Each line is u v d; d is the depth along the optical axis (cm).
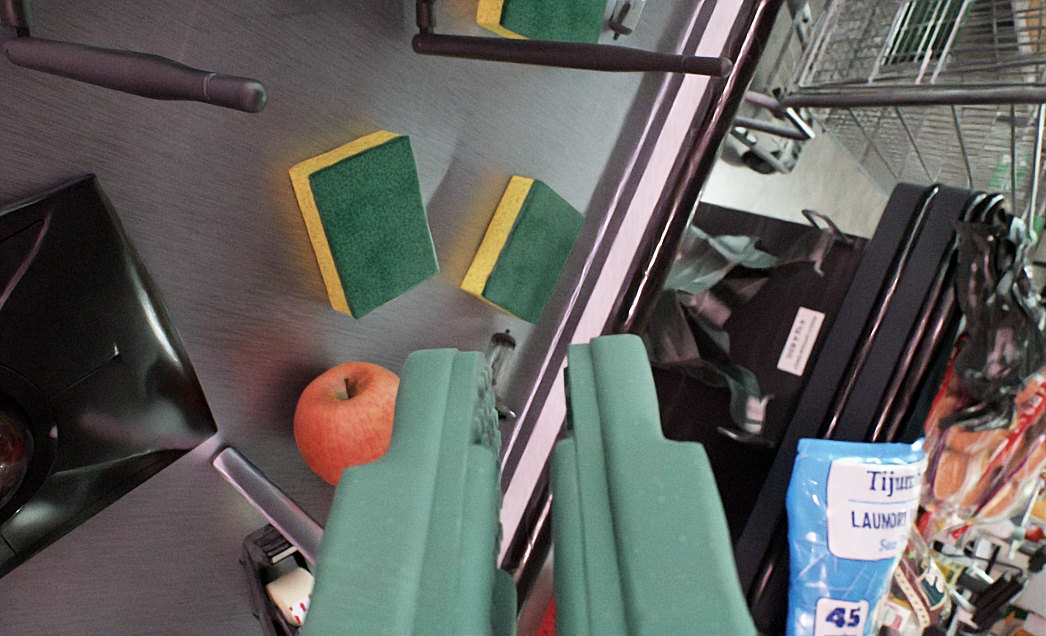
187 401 32.9
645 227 55.5
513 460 54.2
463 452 8.1
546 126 46.0
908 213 138.4
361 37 35.1
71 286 27.4
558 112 46.4
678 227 54.6
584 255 52.9
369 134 37.0
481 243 44.9
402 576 6.7
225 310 34.3
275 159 33.8
